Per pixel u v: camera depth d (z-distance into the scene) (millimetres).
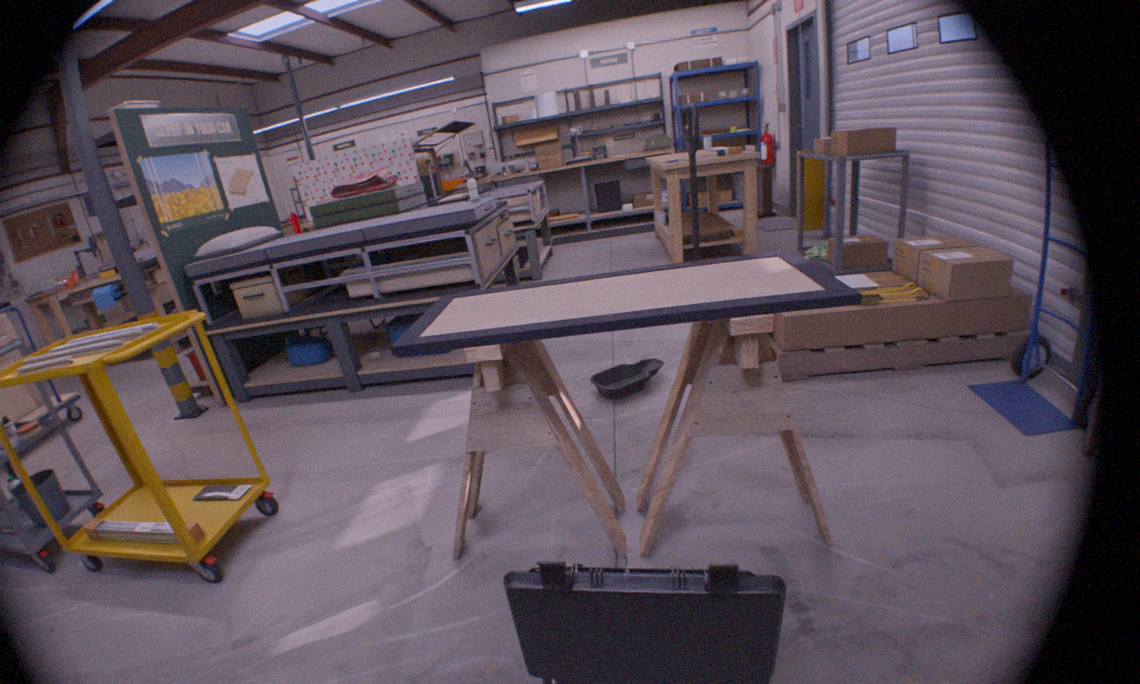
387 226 2611
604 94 6437
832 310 2131
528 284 1528
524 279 4998
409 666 1268
